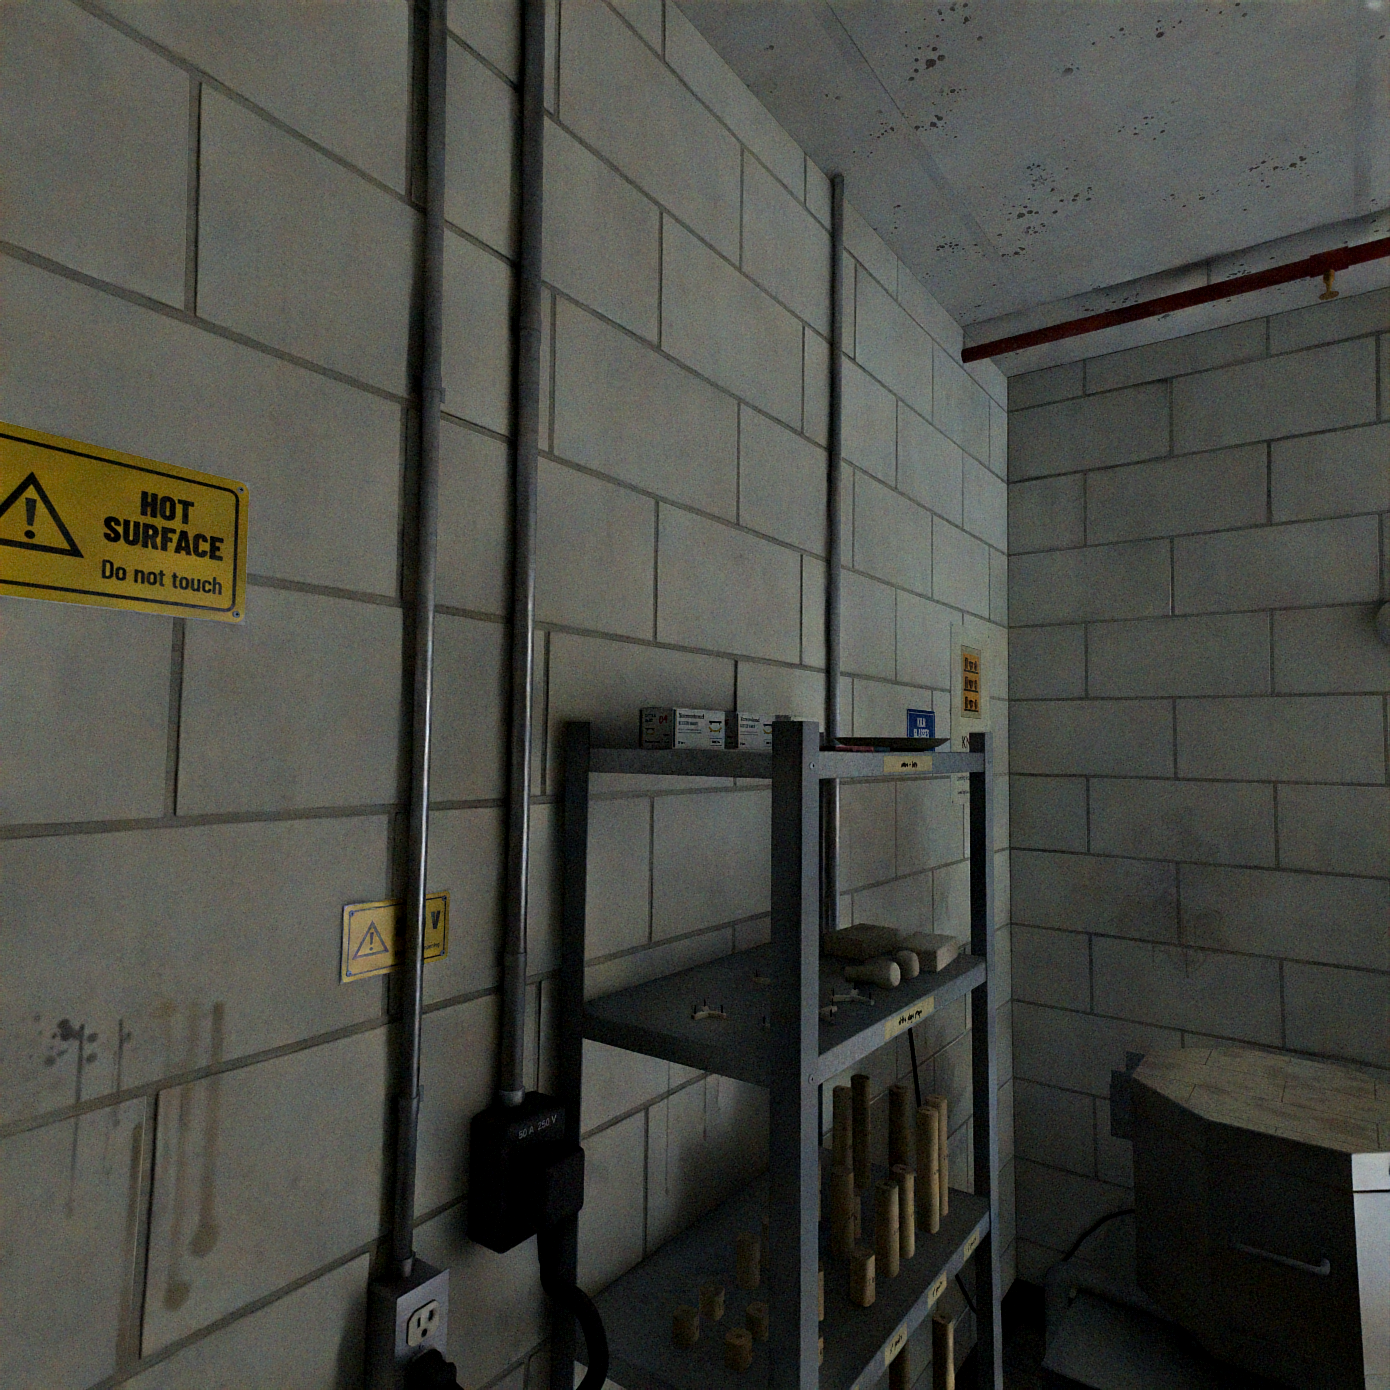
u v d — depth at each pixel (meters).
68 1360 0.653
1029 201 1.724
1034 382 2.471
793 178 1.545
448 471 0.934
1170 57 1.378
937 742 1.259
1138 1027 2.241
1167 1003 2.207
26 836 0.636
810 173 1.595
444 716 0.922
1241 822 2.138
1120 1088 1.542
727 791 1.346
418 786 0.871
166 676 0.708
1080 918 2.329
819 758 0.908
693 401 1.292
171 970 0.708
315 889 0.804
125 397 0.691
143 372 0.702
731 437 1.371
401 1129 0.853
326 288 0.828
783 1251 0.858
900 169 1.631
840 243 1.640
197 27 0.745
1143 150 1.583
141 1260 0.692
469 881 0.944
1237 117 1.506
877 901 1.758
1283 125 1.526
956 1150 2.063
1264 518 2.145
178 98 0.730
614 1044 0.995
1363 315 2.062
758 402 1.437
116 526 0.681
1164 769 2.236
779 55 1.372
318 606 0.812
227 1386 0.740
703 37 1.334
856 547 1.718
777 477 1.481
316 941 0.804
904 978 1.199
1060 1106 2.336
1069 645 2.380
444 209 0.939
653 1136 1.182
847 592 1.683
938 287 2.038
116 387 0.686
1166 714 2.240
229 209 0.759
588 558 1.104
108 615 0.677
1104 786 2.312
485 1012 0.958
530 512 0.993
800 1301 0.846
